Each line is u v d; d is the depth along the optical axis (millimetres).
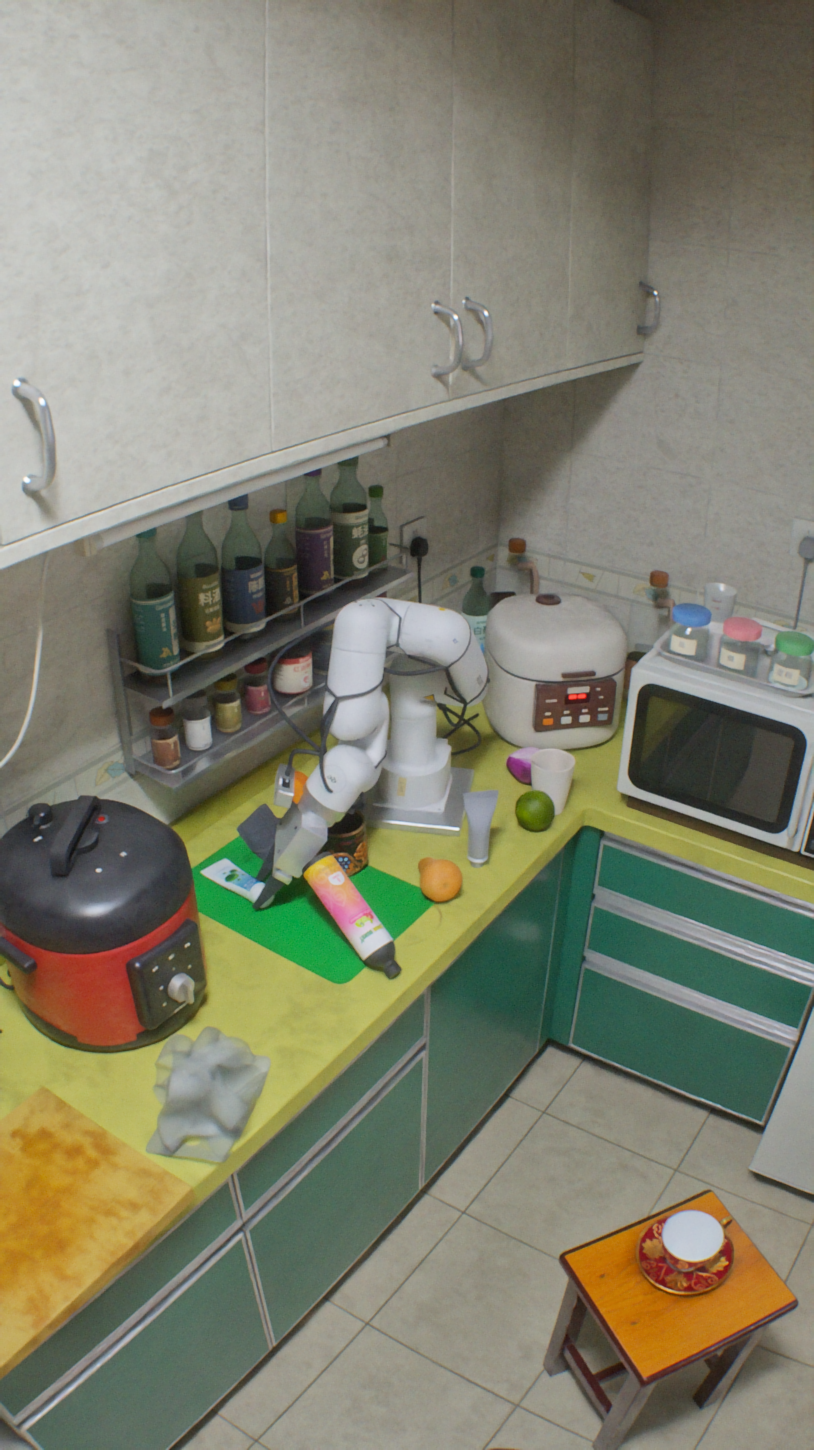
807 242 1705
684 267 1878
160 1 805
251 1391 1502
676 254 1875
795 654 1583
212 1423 1434
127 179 869
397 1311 1671
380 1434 1430
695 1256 1308
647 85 1701
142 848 1303
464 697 1673
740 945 1813
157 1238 1088
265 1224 1356
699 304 1896
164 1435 1291
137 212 895
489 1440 1417
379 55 1087
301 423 1206
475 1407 1479
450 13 1164
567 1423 1439
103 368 932
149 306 953
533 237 1518
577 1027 2155
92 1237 1019
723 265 1828
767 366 1869
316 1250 1535
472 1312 1667
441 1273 1750
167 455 1042
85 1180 1093
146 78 835
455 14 1173
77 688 1472
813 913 1698
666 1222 1314
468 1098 1900
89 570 1426
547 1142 2043
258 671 1699
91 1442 1121
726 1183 1911
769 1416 1403
